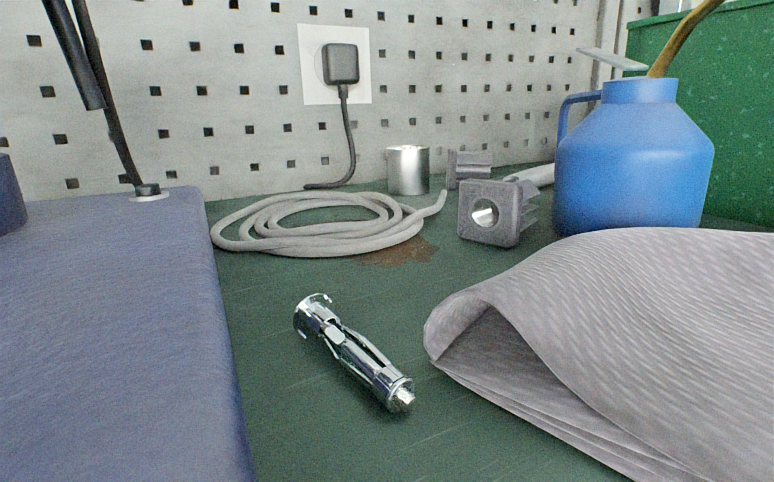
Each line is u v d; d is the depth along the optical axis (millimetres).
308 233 255
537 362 124
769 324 137
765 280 155
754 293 152
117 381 78
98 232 176
